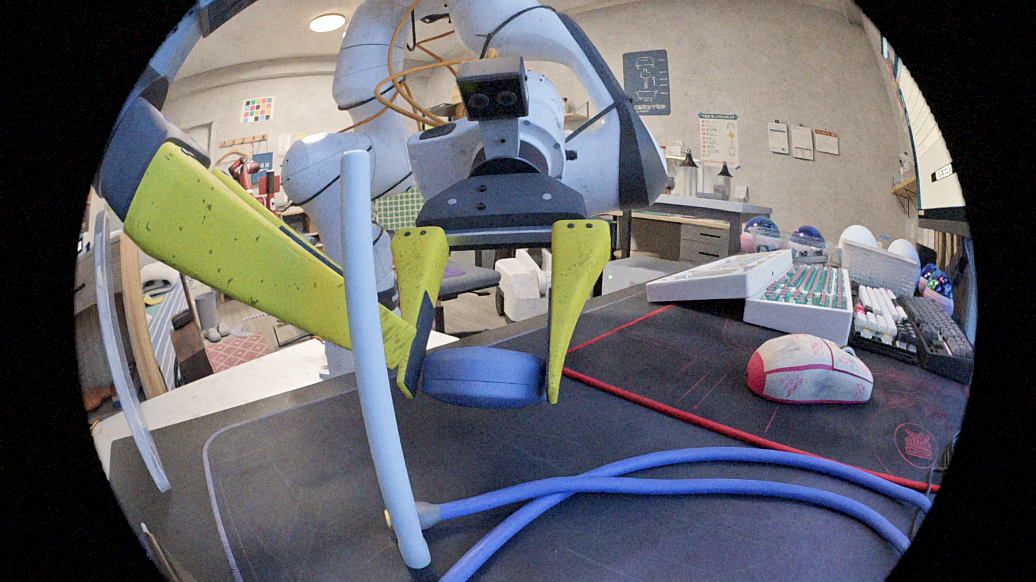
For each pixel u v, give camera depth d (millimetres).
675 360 320
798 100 1842
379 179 546
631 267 1785
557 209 248
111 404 534
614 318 439
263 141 3363
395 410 253
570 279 215
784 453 179
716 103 2319
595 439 226
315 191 469
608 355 334
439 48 3931
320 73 3540
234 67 2597
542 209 249
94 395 451
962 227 178
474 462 205
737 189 2379
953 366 185
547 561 139
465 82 221
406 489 121
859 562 84
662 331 387
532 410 259
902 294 453
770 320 385
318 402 254
